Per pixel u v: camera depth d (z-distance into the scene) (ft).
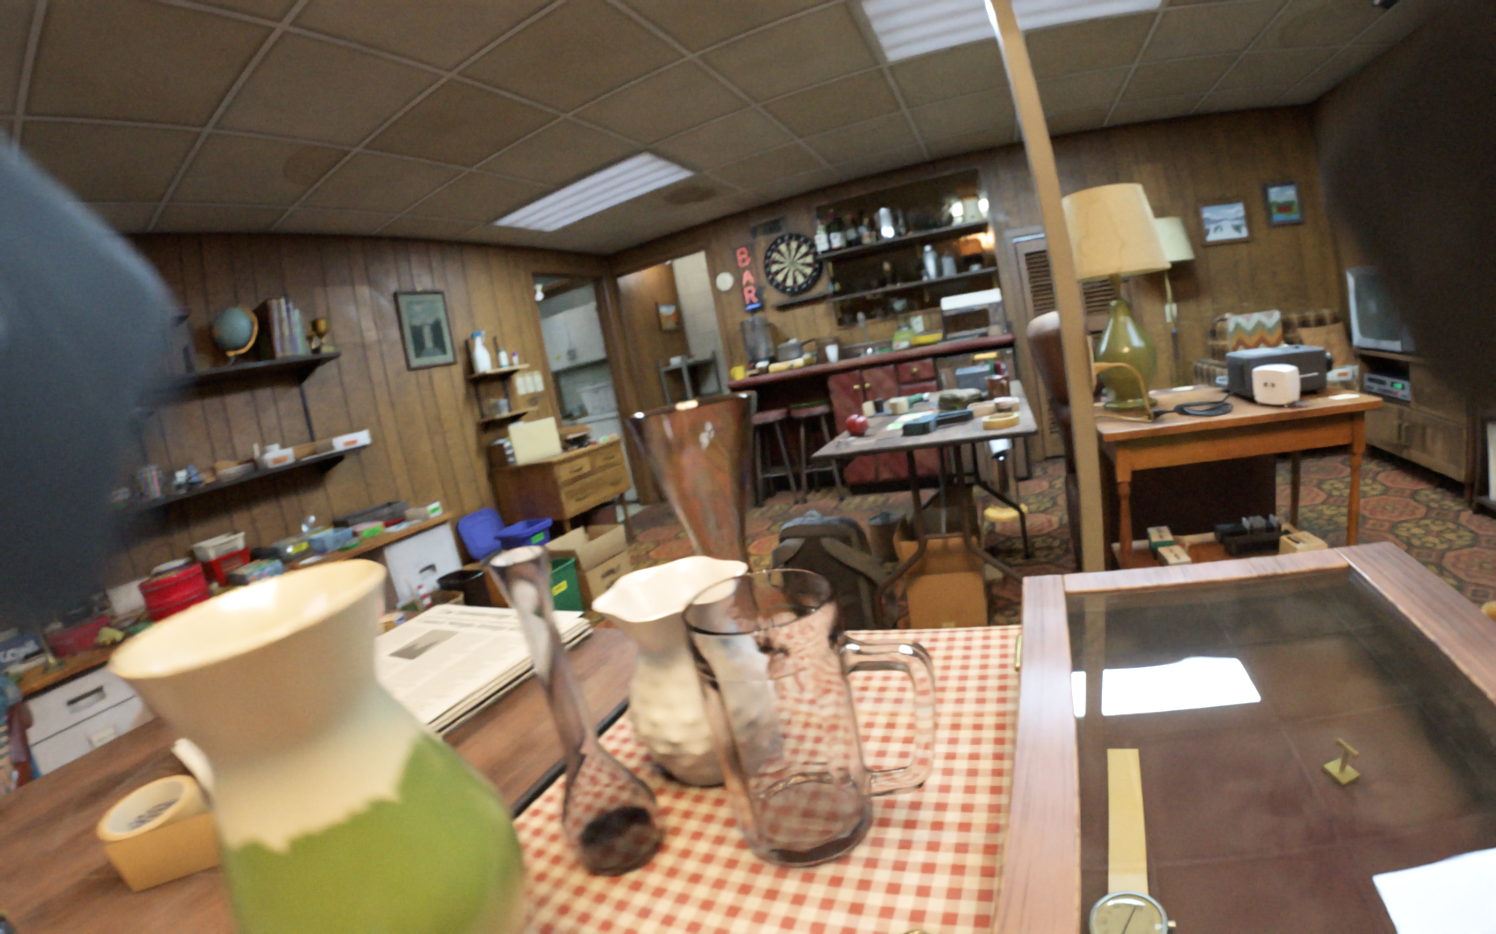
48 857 0.791
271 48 3.528
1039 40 6.649
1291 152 9.046
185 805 0.958
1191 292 10.689
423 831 0.510
